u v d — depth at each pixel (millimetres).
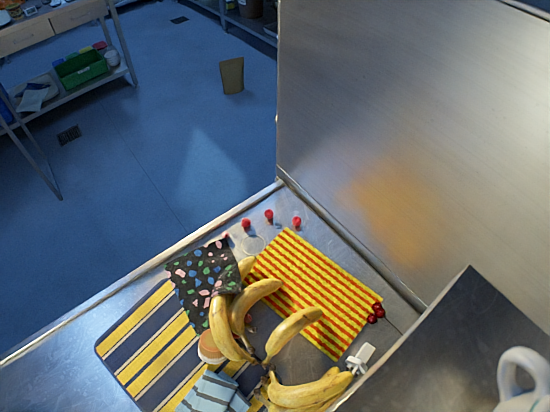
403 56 411
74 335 643
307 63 580
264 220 832
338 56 509
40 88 2344
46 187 2017
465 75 352
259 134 2294
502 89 322
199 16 3587
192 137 2282
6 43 1768
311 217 837
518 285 428
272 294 709
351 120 567
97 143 2268
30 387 569
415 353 190
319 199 809
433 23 349
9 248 1725
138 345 635
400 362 187
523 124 321
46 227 1822
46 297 1551
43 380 579
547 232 354
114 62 2481
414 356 189
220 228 818
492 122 353
